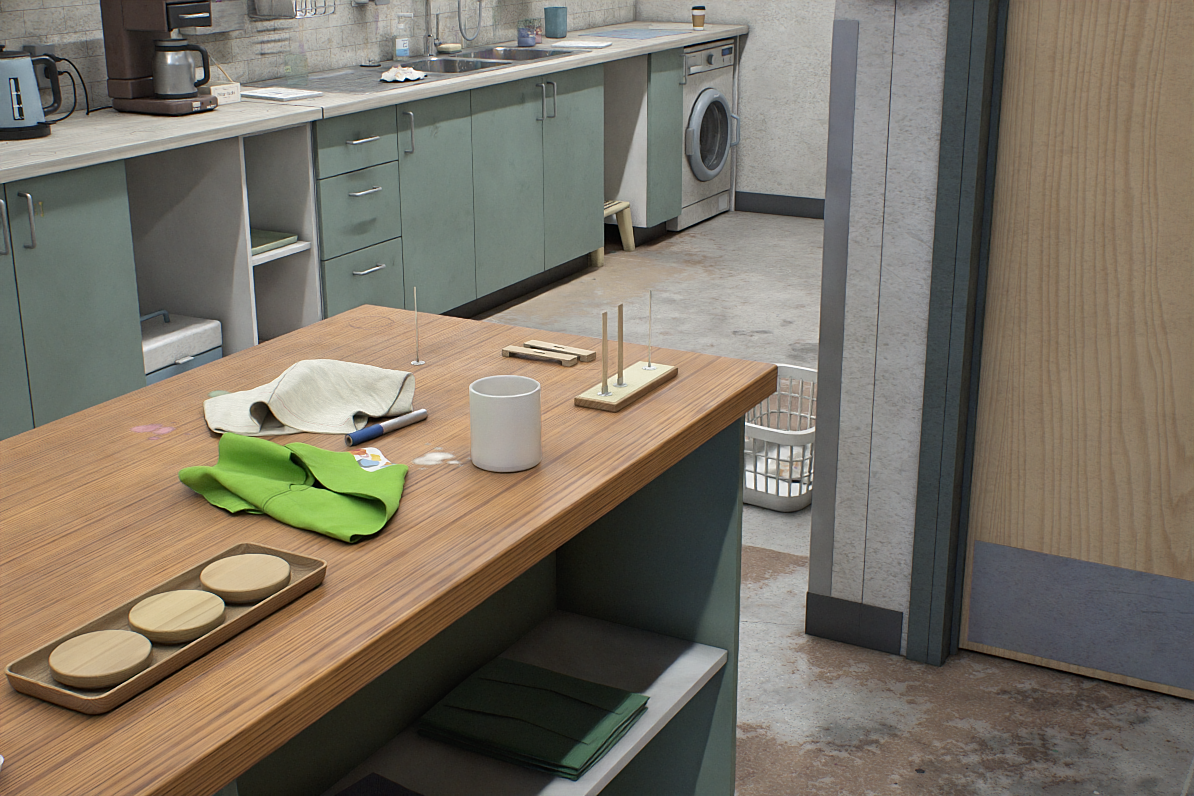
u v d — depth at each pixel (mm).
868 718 3018
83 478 1719
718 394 1994
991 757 2881
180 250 4720
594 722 1982
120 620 1365
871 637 3284
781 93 7485
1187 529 2974
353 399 1918
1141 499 3001
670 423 1887
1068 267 2945
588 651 2221
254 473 1711
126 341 4185
